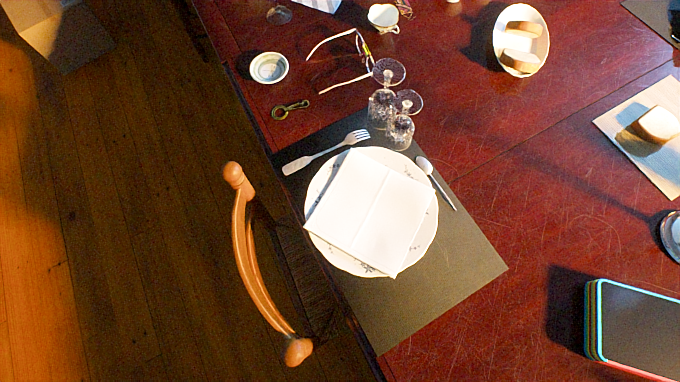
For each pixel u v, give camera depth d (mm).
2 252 1488
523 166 793
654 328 613
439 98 874
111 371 1294
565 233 727
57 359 1313
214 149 1679
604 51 929
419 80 899
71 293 1413
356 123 846
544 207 751
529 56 873
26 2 1699
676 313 622
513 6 969
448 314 667
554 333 649
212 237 1500
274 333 1339
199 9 1022
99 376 1288
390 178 759
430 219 721
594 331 622
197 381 1276
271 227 1032
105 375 1289
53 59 1790
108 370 1295
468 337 649
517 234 728
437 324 660
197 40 1758
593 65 910
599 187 768
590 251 711
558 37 952
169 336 1340
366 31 973
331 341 1323
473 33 963
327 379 1271
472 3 1012
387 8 953
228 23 996
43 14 1661
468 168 793
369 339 649
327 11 1005
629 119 836
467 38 956
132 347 1326
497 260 705
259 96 887
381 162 782
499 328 655
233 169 686
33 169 1652
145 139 1709
